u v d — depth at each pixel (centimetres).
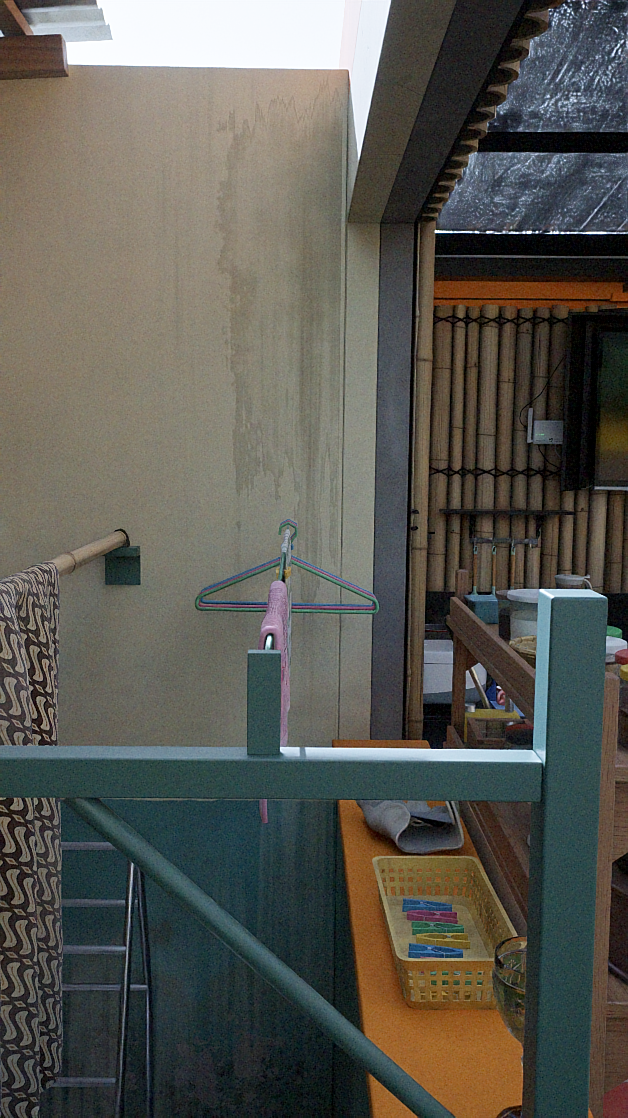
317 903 232.1
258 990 234.4
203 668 225.8
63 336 217.5
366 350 218.2
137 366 218.3
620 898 118.3
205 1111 237.6
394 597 224.3
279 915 232.4
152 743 227.7
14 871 130.2
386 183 183.6
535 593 171.3
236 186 214.2
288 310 217.1
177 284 216.4
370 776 69.5
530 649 164.5
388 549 223.1
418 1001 117.3
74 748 71.3
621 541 531.5
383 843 167.5
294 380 218.8
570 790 69.1
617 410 507.1
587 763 68.9
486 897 135.8
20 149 213.1
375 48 133.0
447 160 173.4
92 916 232.2
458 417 523.1
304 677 226.2
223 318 217.2
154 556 222.9
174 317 217.2
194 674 226.0
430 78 133.3
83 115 212.4
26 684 129.6
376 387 219.2
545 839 69.6
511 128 382.7
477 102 143.6
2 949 129.9
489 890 134.7
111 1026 235.1
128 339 217.6
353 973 159.5
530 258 492.0
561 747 68.8
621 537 531.2
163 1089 236.9
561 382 521.2
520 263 492.0
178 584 223.7
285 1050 236.1
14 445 220.0
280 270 216.2
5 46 204.9
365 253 215.9
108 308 216.9
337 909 222.6
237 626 224.8
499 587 533.2
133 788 69.5
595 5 299.9
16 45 204.9
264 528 222.4
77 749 71.1
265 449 220.4
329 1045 236.0
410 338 218.0
